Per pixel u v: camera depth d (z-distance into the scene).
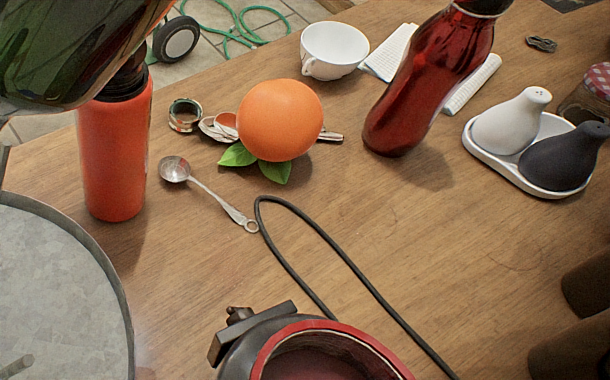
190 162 0.655
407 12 0.869
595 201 0.656
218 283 0.557
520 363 0.532
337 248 0.587
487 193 0.654
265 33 2.184
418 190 0.650
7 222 0.582
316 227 0.602
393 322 0.546
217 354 0.446
